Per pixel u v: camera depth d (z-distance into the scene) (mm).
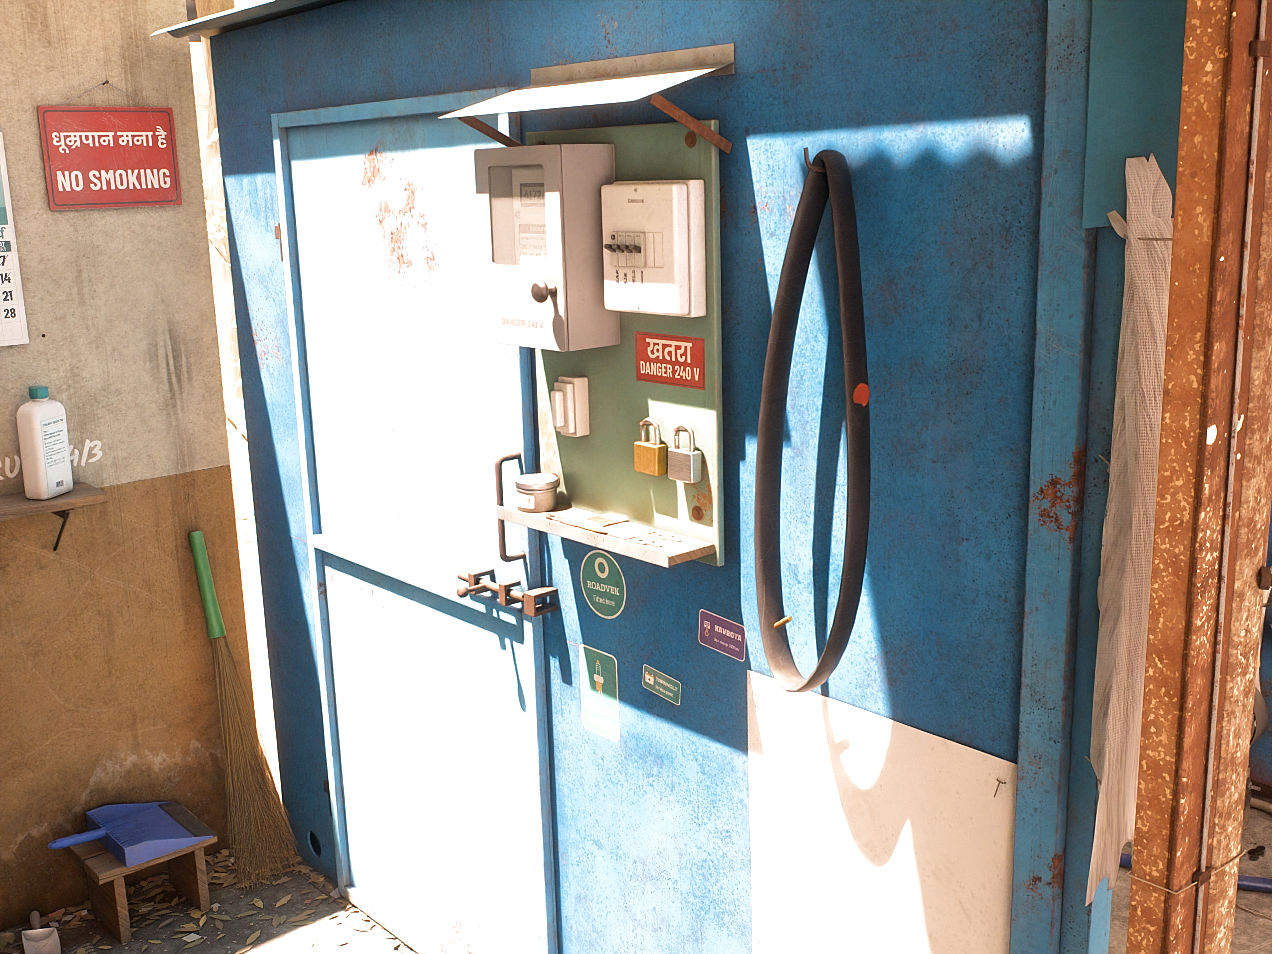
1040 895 1614
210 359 3184
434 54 2324
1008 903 1692
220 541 3273
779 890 2016
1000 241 1542
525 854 2537
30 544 2968
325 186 2670
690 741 2121
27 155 2839
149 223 3037
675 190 1811
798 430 1831
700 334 1900
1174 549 1172
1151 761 1225
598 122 2032
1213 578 1175
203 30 2865
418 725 2764
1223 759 1244
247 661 3372
